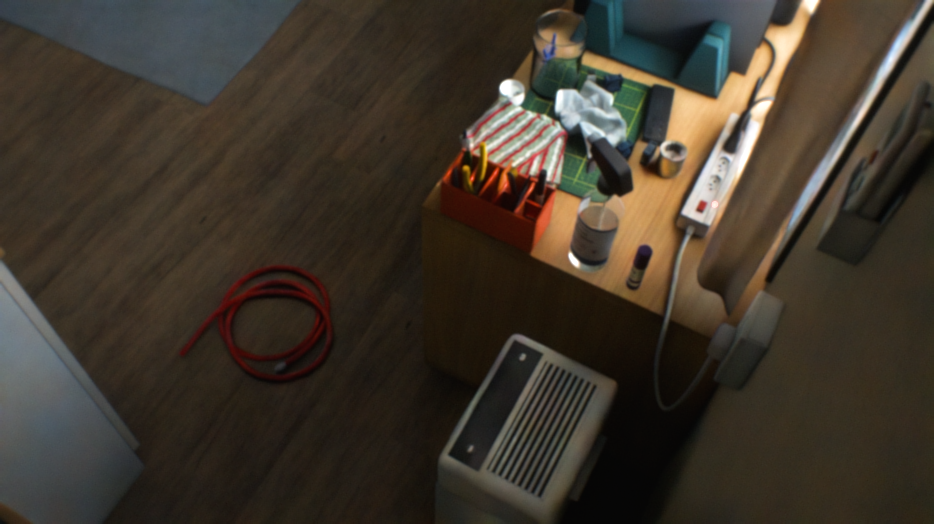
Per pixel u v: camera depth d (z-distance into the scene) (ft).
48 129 7.671
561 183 4.961
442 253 5.160
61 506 5.294
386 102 7.896
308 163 7.508
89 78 8.003
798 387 2.327
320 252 7.022
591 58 5.509
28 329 4.325
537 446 4.439
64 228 7.112
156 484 5.989
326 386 6.397
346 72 8.088
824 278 2.785
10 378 4.361
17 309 4.191
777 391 2.649
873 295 1.942
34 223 7.134
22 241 7.038
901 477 1.208
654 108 5.205
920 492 1.112
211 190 7.339
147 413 6.265
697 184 4.825
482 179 4.682
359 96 7.931
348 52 8.227
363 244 7.069
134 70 8.044
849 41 3.014
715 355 3.669
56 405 4.807
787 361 2.733
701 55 5.128
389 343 6.592
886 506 1.213
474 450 4.416
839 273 2.541
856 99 3.367
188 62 8.108
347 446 6.153
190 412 6.273
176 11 8.471
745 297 4.587
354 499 5.952
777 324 3.421
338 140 7.650
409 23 8.448
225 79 8.000
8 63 8.090
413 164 7.518
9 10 8.446
